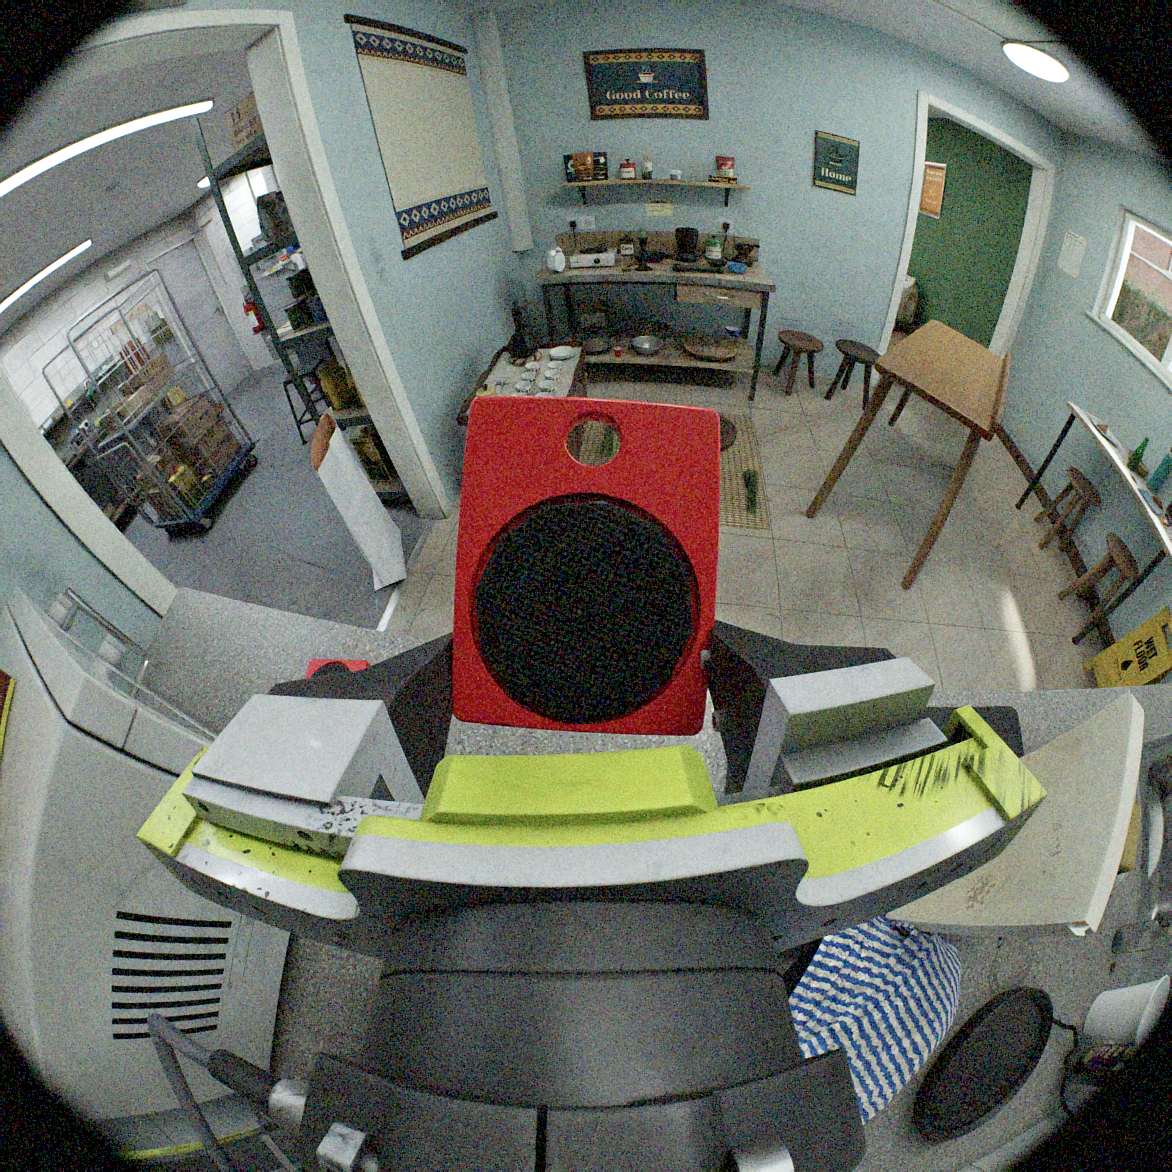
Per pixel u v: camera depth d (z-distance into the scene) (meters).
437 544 1.759
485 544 0.122
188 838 0.051
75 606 0.243
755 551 1.566
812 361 2.096
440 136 1.061
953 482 1.041
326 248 0.856
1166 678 0.490
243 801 0.054
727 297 1.677
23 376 1.091
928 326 1.288
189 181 1.376
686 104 1.172
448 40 0.739
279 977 0.205
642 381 2.377
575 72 1.092
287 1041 0.171
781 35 0.633
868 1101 0.079
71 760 0.097
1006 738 0.268
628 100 1.211
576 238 1.990
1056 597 1.201
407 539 1.799
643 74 1.056
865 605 1.368
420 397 1.503
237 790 0.056
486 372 1.687
